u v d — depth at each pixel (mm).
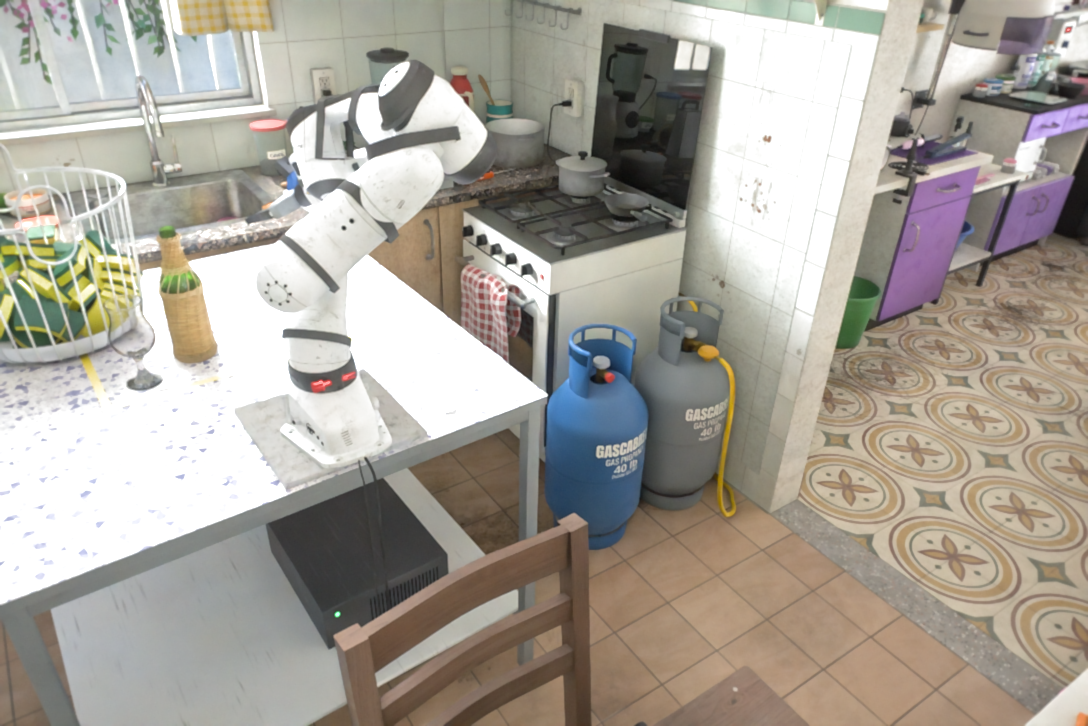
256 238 2300
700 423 2435
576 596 1261
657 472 2553
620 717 1991
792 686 2082
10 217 2334
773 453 2556
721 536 2557
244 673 1812
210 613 1957
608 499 2342
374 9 2805
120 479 1386
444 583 1107
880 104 1996
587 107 2864
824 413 3178
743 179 2342
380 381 1677
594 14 2695
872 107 1984
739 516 2641
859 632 2240
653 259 2514
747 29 2184
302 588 1919
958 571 2453
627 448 2267
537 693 2044
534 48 3037
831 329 2351
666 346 2404
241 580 2050
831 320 2328
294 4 2653
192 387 1640
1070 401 3299
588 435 2225
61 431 1501
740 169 2341
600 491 2321
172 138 2560
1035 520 2664
